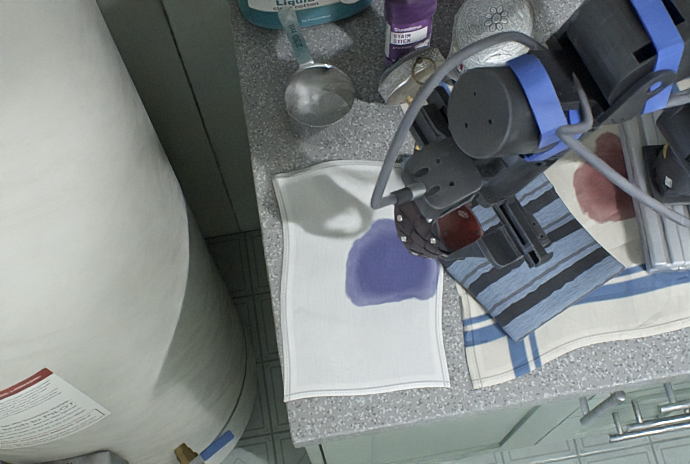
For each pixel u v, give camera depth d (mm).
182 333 1111
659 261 892
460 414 875
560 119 573
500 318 889
